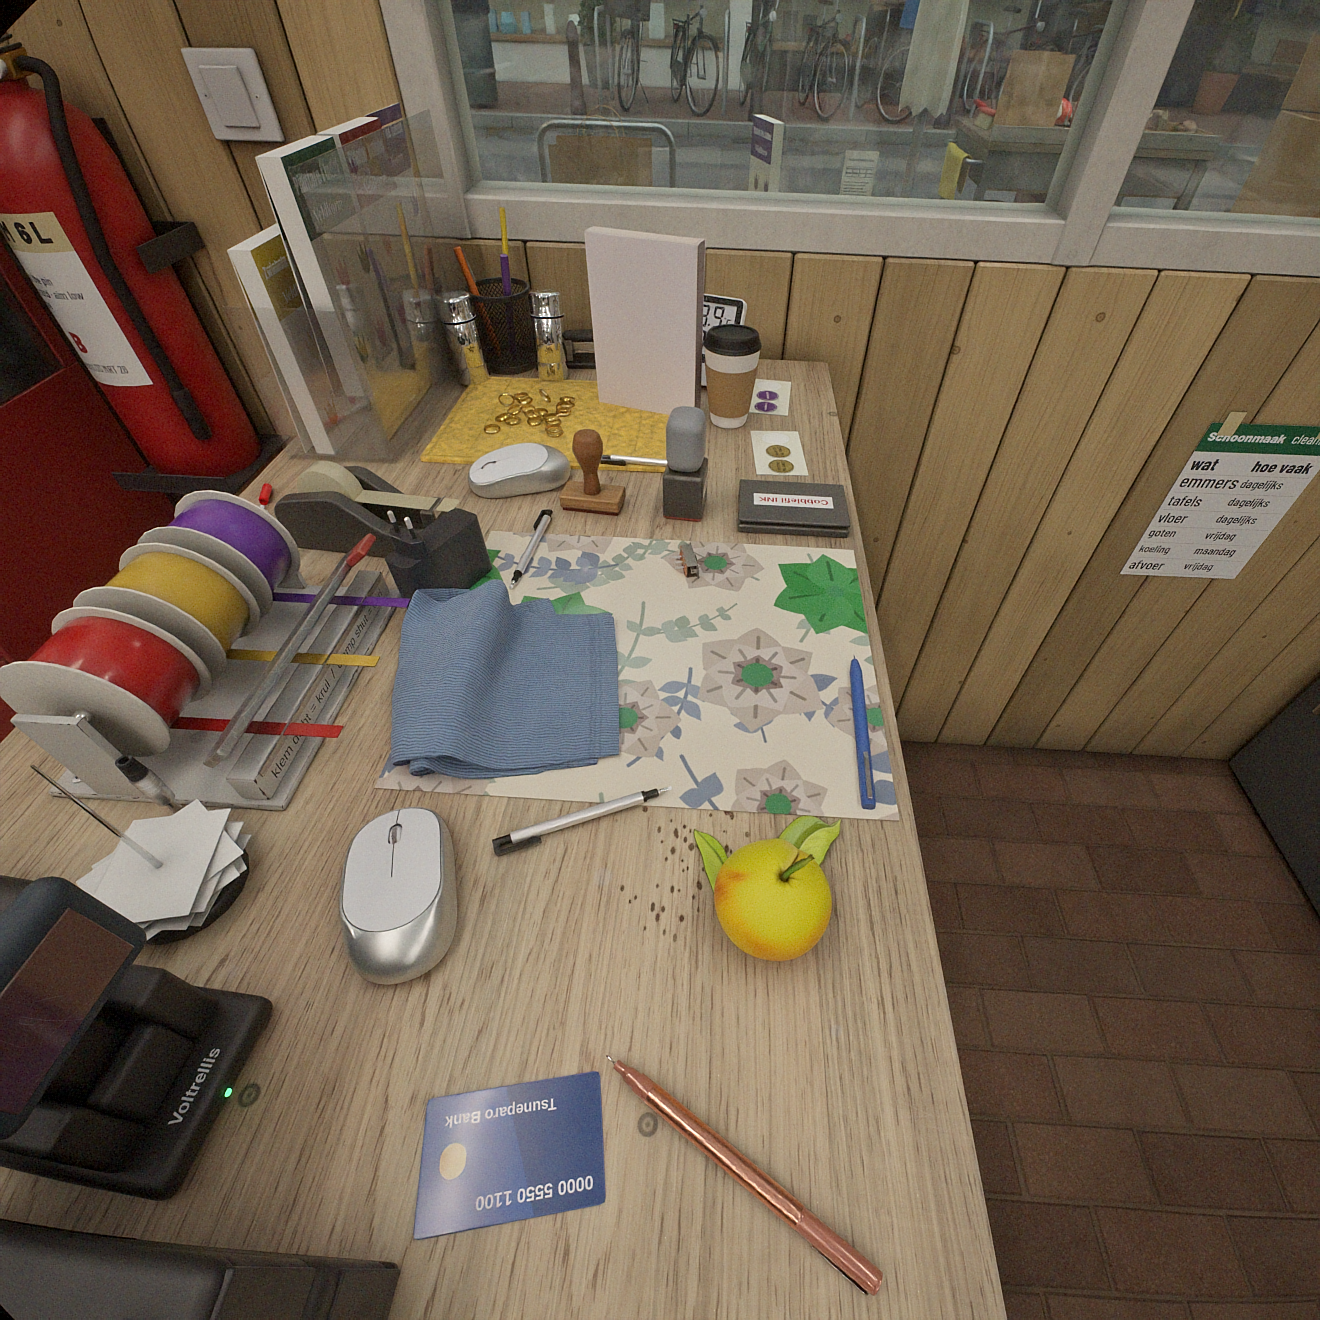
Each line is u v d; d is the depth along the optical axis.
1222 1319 0.934
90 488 1.019
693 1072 0.337
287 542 0.517
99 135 0.764
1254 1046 1.180
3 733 1.059
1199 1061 1.164
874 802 0.440
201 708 0.483
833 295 0.901
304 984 0.361
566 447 0.754
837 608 0.581
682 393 0.786
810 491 0.681
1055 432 1.025
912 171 2.405
